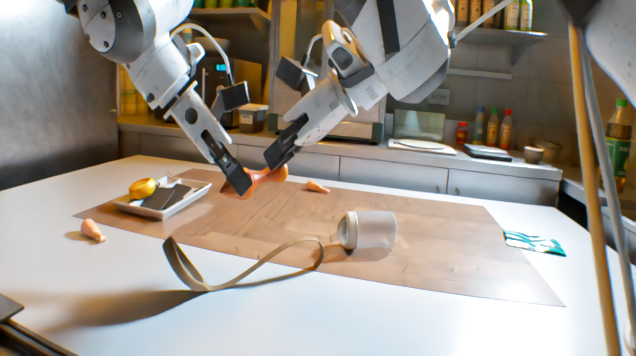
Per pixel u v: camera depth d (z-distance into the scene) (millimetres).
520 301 578
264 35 1983
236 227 827
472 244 819
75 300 484
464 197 1230
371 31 383
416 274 664
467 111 1810
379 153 1364
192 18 1922
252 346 446
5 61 1036
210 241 740
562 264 724
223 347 438
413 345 468
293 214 945
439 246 799
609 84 1610
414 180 1354
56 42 1246
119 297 511
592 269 699
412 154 1334
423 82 389
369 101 508
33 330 404
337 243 783
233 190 577
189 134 515
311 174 1452
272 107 1542
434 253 761
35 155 1193
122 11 355
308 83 552
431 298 586
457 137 1714
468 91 1796
